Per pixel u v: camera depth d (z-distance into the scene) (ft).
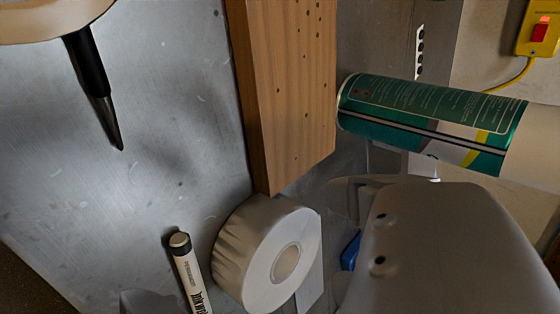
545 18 1.417
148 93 0.553
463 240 0.191
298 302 1.284
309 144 0.868
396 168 1.654
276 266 0.909
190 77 0.604
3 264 2.956
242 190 0.819
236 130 0.737
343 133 1.120
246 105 0.707
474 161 0.791
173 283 0.743
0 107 0.412
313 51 0.753
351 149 1.207
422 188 0.291
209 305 0.804
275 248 0.788
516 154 0.717
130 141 0.556
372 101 0.929
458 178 2.263
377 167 1.448
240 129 0.745
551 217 1.971
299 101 0.774
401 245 0.204
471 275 0.169
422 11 1.291
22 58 0.412
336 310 1.698
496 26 1.629
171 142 0.619
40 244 0.500
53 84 0.446
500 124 0.732
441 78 1.763
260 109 0.684
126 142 0.552
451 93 0.828
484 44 1.707
